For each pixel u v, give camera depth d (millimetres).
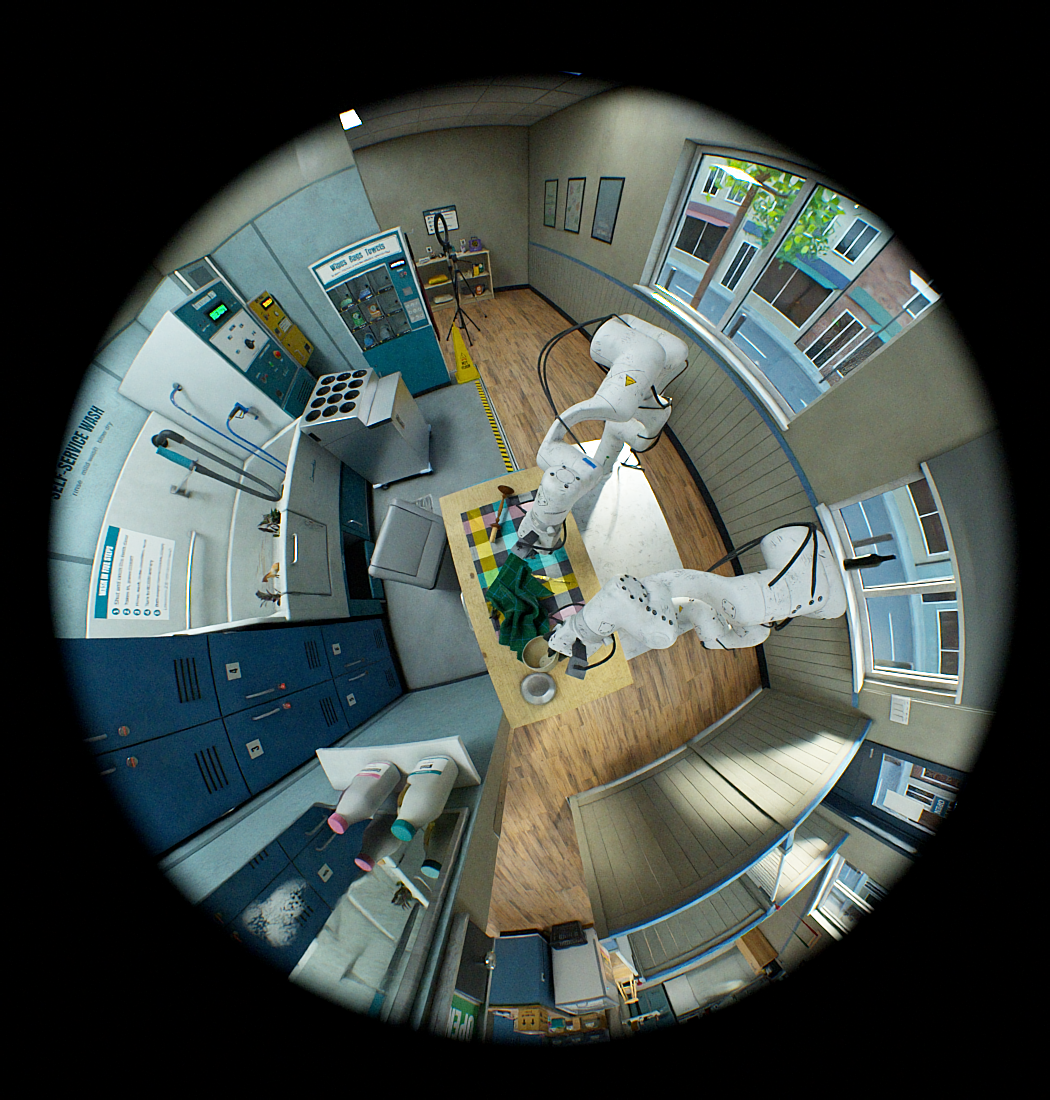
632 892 393
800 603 178
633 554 794
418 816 219
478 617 622
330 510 1078
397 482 1688
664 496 1695
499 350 2075
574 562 657
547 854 1054
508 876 970
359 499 1439
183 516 402
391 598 1498
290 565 714
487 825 284
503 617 622
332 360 1200
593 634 355
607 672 594
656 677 1410
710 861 385
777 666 1194
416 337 1258
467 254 1611
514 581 637
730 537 1529
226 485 679
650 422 484
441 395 1900
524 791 1218
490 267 2068
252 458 815
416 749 382
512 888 921
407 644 1435
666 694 1382
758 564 1301
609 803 1040
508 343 2113
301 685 595
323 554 954
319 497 991
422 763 350
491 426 1804
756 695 1346
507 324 2237
